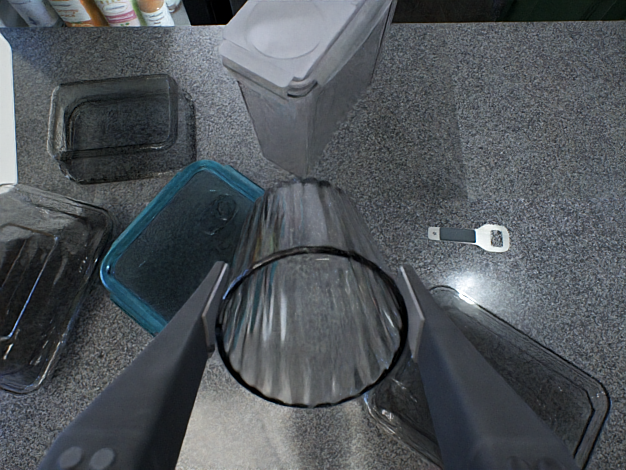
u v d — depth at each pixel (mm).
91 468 78
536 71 642
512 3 983
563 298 535
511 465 79
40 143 608
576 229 563
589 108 621
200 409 497
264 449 483
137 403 92
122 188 585
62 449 82
